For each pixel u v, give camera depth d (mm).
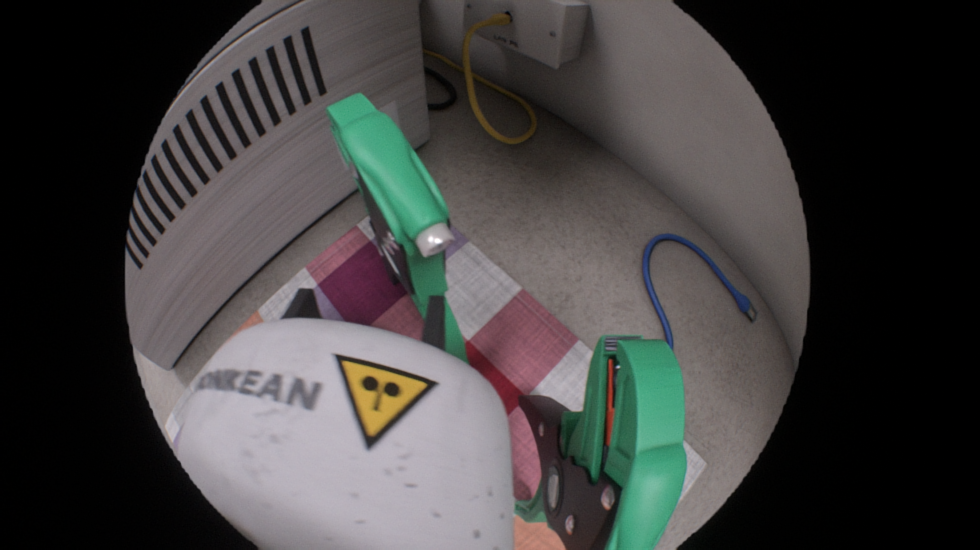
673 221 294
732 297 258
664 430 59
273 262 273
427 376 55
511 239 282
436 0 326
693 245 276
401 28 193
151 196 121
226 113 142
